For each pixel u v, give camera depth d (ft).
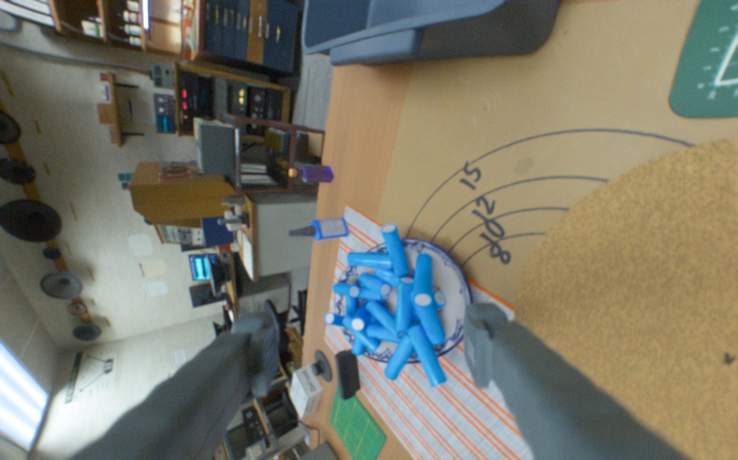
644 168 0.470
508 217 0.746
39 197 5.740
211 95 6.280
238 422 7.579
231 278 8.273
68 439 5.653
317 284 1.899
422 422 1.180
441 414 1.072
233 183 4.822
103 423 6.299
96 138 6.128
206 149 3.974
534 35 0.525
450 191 0.893
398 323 0.973
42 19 4.117
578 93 0.550
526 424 0.278
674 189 0.434
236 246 6.050
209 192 5.322
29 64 4.633
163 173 5.257
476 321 0.502
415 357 1.043
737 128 0.357
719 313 0.397
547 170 0.641
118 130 5.911
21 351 5.708
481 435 0.914
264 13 5.766
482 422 0.905
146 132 6.901
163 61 6.336
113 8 5.047
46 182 5.741
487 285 0.833
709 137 0.385
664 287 0.466
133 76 6.050
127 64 5.831
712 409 0.411
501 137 0.722
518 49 0.585
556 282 0.650
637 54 0.444
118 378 7.633
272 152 5.738
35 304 6.617
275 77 8.324
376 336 1.140
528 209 0.696
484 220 0.809
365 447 1.698
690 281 0.429
